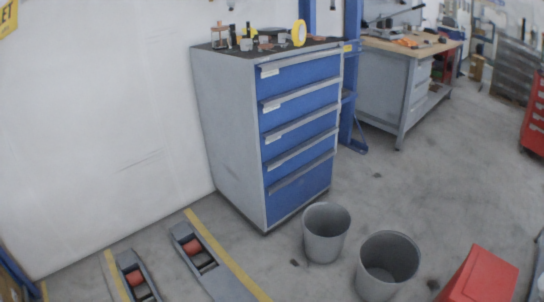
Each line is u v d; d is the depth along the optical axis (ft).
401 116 6.651
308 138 4.375
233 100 3.624
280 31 4.333
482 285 1.958
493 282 1.927
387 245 3.738
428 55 6.221
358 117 7.704
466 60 18.793
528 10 14.202
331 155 4.918
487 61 18.962
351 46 5.626
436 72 11.364
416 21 9.665
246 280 3.973
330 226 4.521
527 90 9.225
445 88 9.746
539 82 4.882
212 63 3.700
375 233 3.639
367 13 7.010
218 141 4.604
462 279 2.137
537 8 16.835
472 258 2.336
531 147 5.854
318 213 4.405
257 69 3.122
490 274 2.038
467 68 16.095
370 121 7.409
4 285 1.660
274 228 4.911
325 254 3.972
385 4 7.501
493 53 21.177
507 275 1.914
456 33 8.364
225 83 3.619
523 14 15.196
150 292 3.429
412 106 6.443
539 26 13.744
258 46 3.453
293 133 4.060
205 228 4.965
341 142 7.428
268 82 3.322
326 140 4.778
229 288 3.568
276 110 3.619
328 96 4.301
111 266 3.974
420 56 5.390
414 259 3.277
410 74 5.810
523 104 10.328
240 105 3.527
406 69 5.985
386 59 6.323
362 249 3.558
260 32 4.361
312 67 3.762
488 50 20.375
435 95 8.971
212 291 3.509
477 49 18.312
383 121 7.186
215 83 3.859
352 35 5.731
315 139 4.401
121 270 3.676
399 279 3.560
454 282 2.295
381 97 6.934
